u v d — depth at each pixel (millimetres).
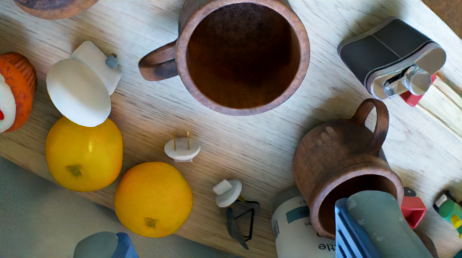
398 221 71
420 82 253
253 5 308
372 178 374
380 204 75
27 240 336
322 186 303
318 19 330
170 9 318
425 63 261
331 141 333
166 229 350
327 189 299
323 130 347
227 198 385
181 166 399
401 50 279
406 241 65
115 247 78
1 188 364
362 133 338
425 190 444
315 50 344
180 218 353
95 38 325
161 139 381
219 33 319
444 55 258
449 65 359
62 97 250
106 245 78
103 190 410
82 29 319
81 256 76
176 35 330
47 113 358
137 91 354
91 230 401
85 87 269
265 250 473
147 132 376
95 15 314
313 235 351
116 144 328
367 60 290
